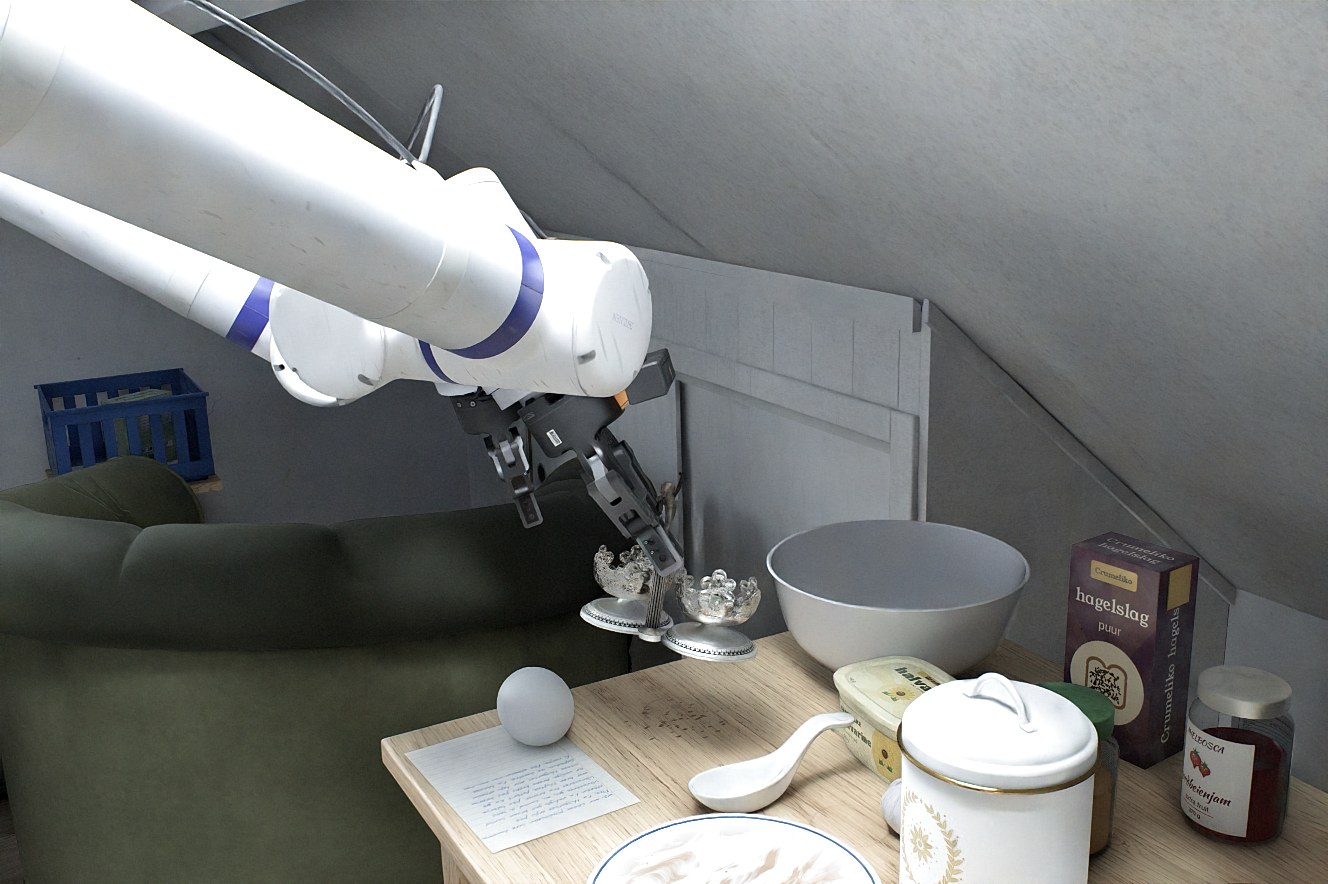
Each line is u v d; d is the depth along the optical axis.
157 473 2.227
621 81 1.485
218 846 1.677
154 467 2.244
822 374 1.802
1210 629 2.000
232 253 0.603
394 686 1.651
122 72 0.501
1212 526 1.755
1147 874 0.895
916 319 1.597
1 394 2.612
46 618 1.579
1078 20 0.857
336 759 1.655
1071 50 0.894
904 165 1.240
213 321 1.169
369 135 2.683
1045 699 0.838
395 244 0.660
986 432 1.673
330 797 1.667
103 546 1.573
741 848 0.919
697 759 1.065
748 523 2.095
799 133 1.319
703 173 1.624
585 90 1.591
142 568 1.545
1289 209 0.920
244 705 1.625
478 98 1.912
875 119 1.182
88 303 2.656
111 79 0.497
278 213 0.591
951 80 1.032
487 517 1.663
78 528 1.616
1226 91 0.835
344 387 0.871
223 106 0.549
